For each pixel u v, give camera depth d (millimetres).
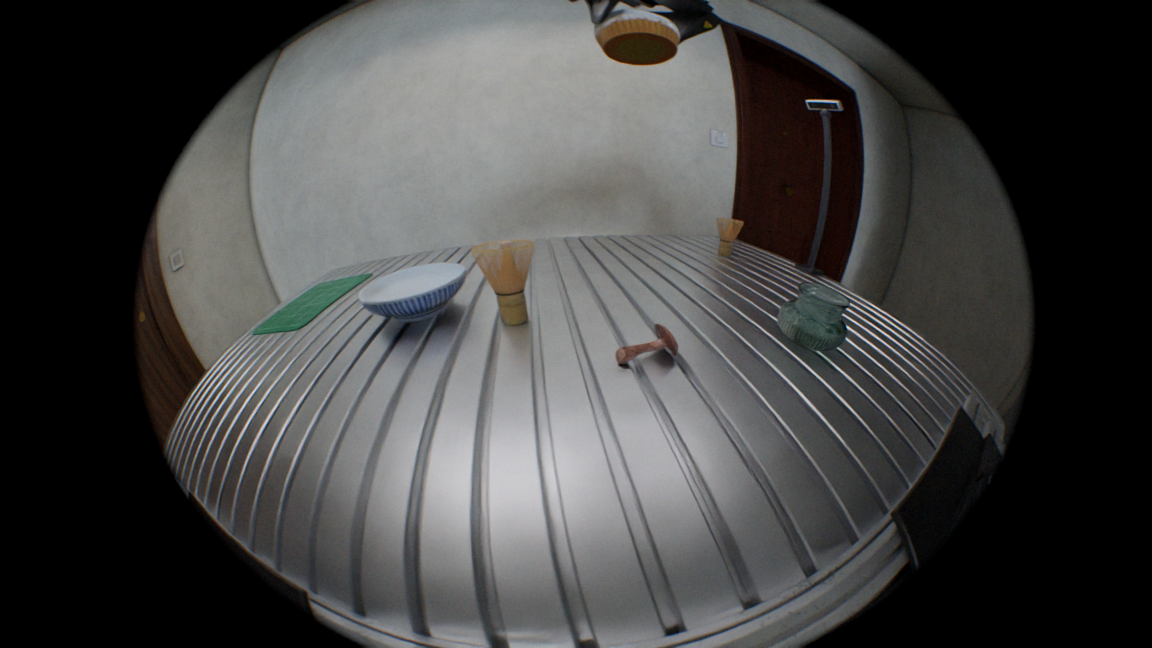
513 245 689
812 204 1182
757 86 711
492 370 248
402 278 370
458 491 123
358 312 355
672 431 175
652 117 702
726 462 139
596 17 70
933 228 760
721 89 609
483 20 308
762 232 1276
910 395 145
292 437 126
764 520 93
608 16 69
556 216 908
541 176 810
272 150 393
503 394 204
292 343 260
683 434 165
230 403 124
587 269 480
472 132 666
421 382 213
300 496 80
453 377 221
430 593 51
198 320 283
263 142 327
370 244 833
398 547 76
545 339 277
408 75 436
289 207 616
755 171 1054
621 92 630
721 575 66
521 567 80
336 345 261
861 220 1021
